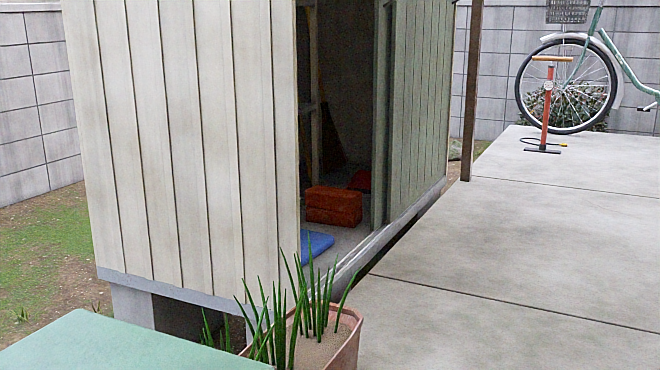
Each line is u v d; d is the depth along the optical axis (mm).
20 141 3883
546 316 1818
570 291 1970
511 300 1914
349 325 1499
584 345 1666
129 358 709
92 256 3094
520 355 1621
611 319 1799
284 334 1266
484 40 5284
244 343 2311
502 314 1830
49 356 713
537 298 1926
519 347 1658
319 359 1357
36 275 2885
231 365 694
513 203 2807
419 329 1750
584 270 2120
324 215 2411
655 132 4889
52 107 4068
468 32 5325
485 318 1808
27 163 3950
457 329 1749
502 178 3191
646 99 4852
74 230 3440
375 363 1589
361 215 2442
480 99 5442
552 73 3572
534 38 5098
